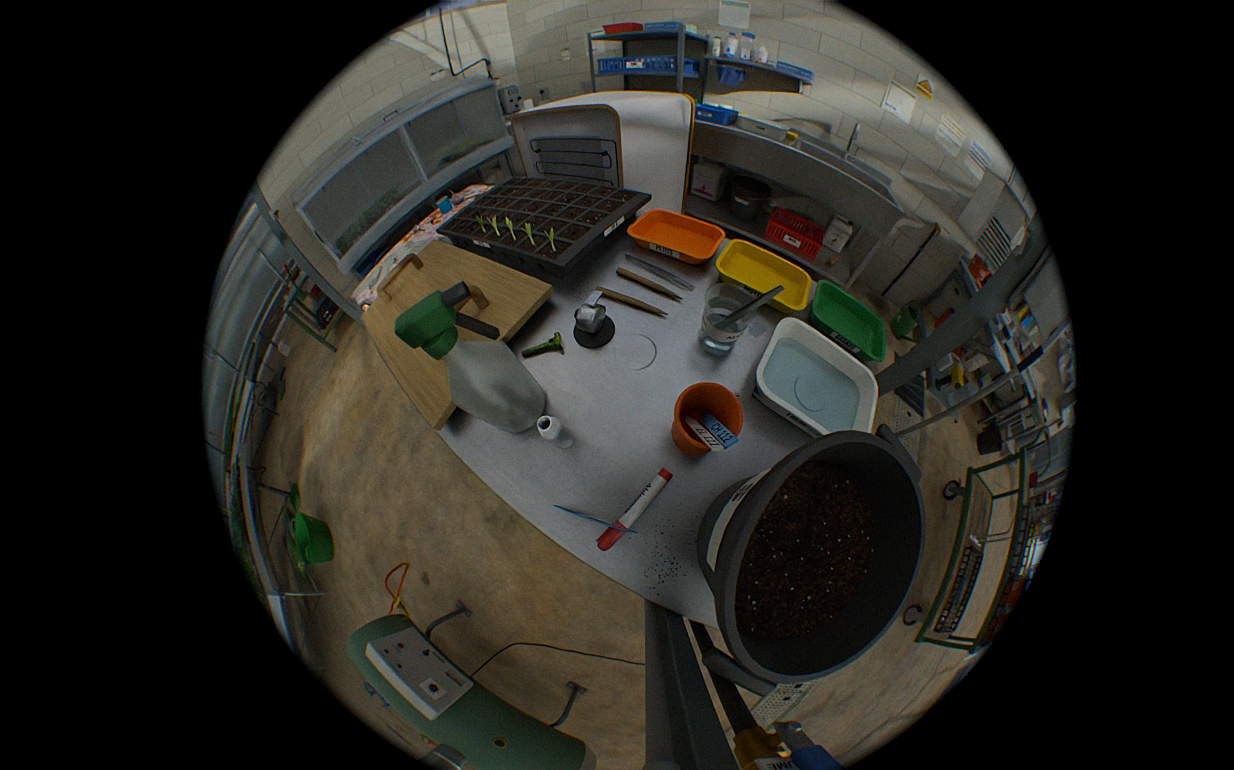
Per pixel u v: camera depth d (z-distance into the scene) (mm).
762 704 570
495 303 413
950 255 844
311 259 776
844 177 805
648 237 522
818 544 199
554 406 377
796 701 530
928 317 1253
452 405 346
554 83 1279
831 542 194
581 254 434
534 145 729
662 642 197
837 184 869
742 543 139
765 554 202
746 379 389
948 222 686
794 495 210
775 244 1488
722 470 337
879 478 178
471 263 466
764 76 739
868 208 851
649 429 362
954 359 1102
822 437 164
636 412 372
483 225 494
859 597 148
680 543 301
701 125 990
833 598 167
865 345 412
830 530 204
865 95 433
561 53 921
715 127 965
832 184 889
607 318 427
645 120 569
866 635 98
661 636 212
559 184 556
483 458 345
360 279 1041
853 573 171
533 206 517
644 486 332
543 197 535
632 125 551
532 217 492
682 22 487
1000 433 771
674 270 482
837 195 923
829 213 1424
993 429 820
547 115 577
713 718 72
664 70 799
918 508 132
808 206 1494
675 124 683
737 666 105
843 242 1396
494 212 524
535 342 421
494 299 417
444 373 360
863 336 421
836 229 1351
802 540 201
